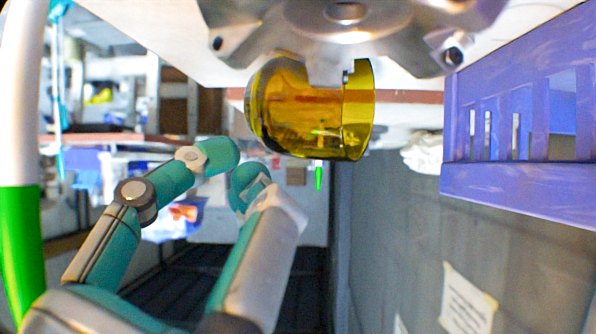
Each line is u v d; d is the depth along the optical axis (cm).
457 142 25.3
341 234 372.5
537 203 15.1
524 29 16.2
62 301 6.2
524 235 59.7
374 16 9.1
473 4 5.5
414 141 67.0
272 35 9.6
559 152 50.1
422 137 65.9
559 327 47.0
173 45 20.8
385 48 10.7
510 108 18.5
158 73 173.0
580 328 41.8
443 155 26.9
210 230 744.5
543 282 52.8
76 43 165.2
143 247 1284.1
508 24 15.8
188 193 241.4
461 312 85.5
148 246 1325.9
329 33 10.5
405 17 9.0
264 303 8.0
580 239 44.4
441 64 9.8
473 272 80.5
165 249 1486.8
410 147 67.1
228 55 9.1
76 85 174.1
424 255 119.8
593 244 41.5
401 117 52.7
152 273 1357.6
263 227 9.6
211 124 269.5
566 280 46.8
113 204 12.0
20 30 6.3
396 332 153.3
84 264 9.9
